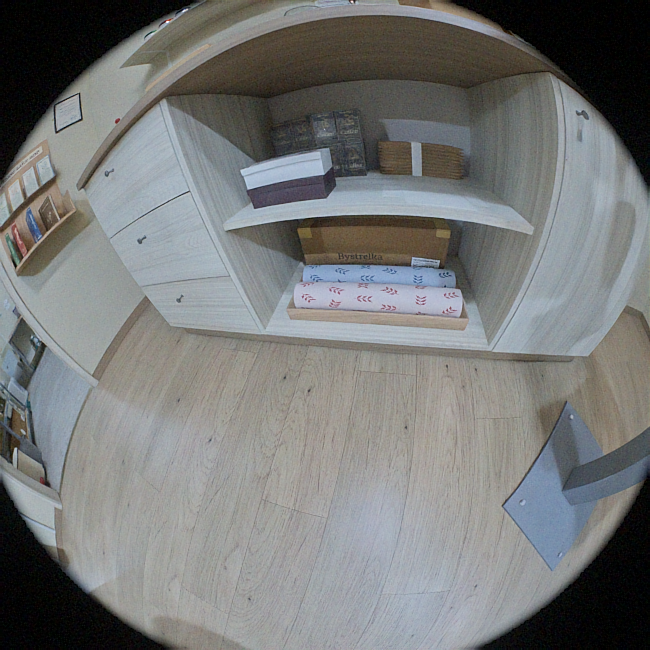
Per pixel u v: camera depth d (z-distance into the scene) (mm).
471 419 525
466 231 684
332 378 708
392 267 664
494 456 432
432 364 672
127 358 963
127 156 261
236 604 222
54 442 567
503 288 443
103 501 403
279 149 536
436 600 182
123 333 1094
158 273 595
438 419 553
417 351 694
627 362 310
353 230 676
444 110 386
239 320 699
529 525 233
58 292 576
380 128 516
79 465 500
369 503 443
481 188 441
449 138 467
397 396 628
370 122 505
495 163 347
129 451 589
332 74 315
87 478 461
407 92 374
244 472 539
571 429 352
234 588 270
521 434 439
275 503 472
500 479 381
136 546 303
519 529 247
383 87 380
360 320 653
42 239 332
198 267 540
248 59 151
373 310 630
